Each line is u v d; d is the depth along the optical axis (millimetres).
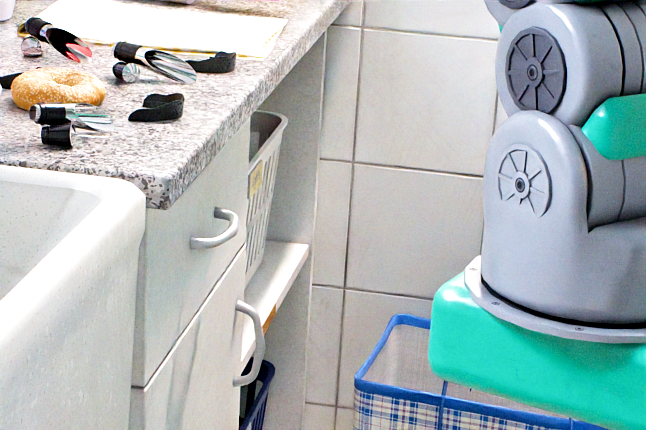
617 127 1057
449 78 2231
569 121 1063
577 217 1057
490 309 1116
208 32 1793
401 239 2337
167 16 1859
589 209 1062
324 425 2479
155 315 1412
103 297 1214
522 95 1095
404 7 2204
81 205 1294
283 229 2340
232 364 1776
